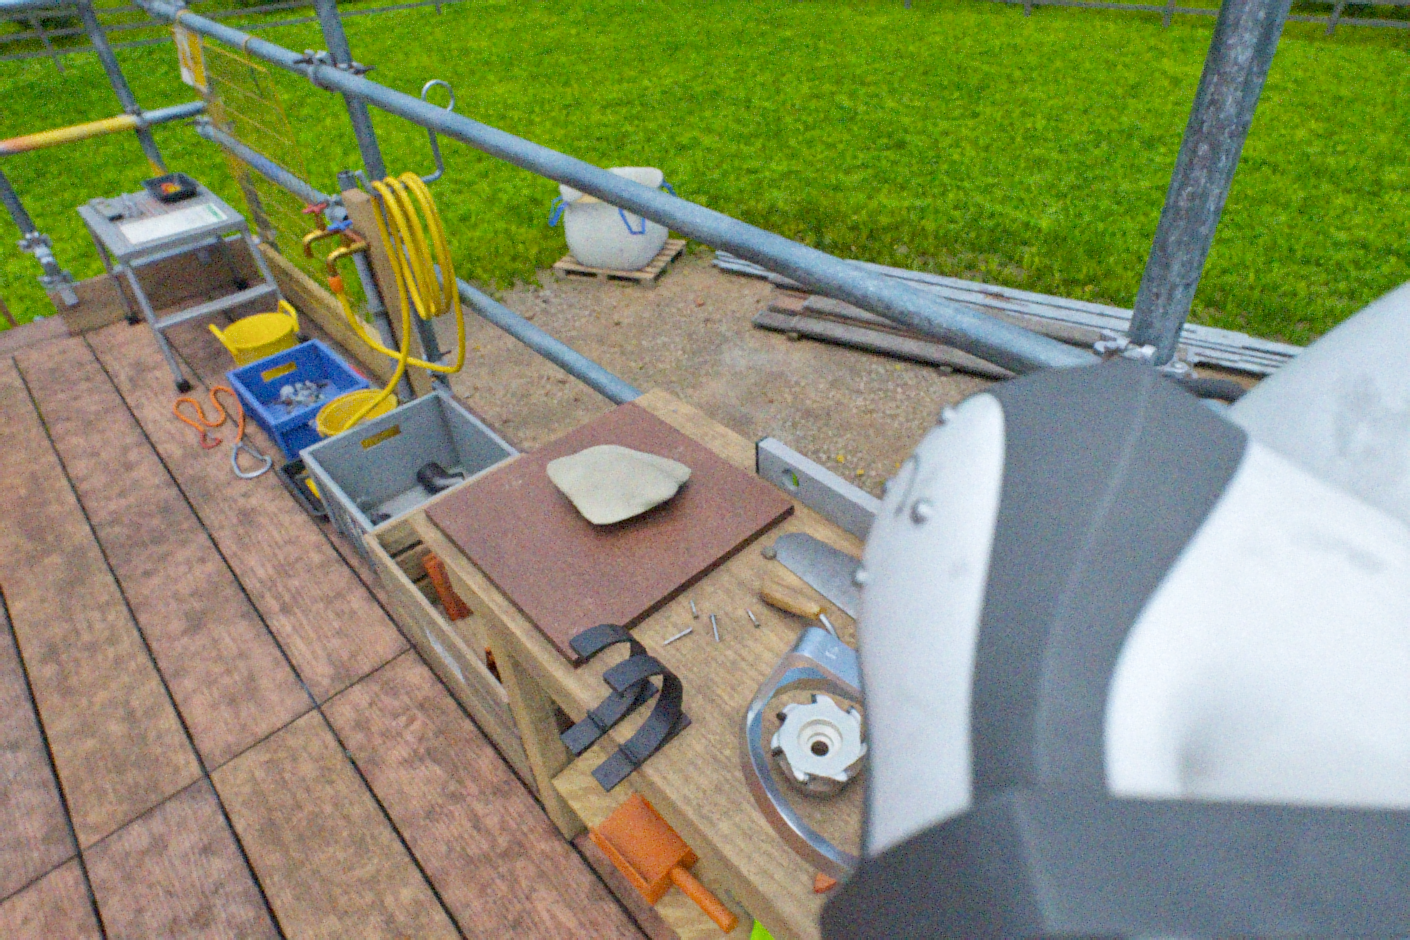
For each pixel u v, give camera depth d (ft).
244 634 6.582
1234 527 0.467
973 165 37.923
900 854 0.381
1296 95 44.699
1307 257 29.234
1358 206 32.683
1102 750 0.380
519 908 4.846
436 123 5.345
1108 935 0.313
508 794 5.418
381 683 6.158
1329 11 60.410
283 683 6.189
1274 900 0.337
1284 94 45.172
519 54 59.249
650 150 41.049
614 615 3.136
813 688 1.618
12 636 6.664
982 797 0.383
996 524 0.481
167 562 7.270
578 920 4.781
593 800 4.605
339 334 10.098
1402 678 0.451
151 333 10.669
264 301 11.289
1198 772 0.453
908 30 61.534
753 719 1.441
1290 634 0.450
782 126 43.800
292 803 5.419
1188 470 0.472
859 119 43.872
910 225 32.789
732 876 2.675
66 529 7.667
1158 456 0.471
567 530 3.522
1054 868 0.327
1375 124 40.267
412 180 5.890
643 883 4.048
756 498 3.645
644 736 2.744
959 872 0.349
